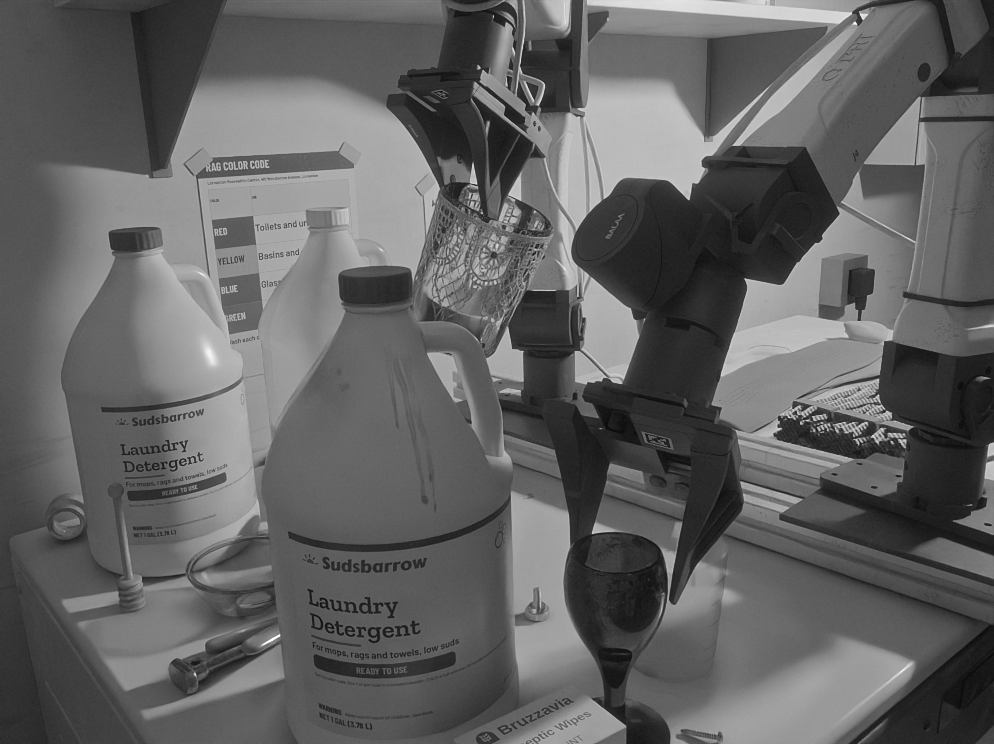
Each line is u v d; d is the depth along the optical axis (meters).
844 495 0.811
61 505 0.866
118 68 0.997
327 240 0.904
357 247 0.931
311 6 1.001
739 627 0.694
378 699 0.517
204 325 0.785
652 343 0.559
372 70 1.198
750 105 1.730
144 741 0.597
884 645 0.665
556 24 0.918
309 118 1.153
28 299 0.984
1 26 0.918
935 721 0.677
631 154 1.546
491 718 0.552
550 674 0.643
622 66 1.491
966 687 0.701
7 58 0.927
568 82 0.950
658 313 0.569
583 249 0.548
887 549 0.714
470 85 0.668
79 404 0.758
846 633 0.681
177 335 0.760
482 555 0.521
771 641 0.674
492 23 0.710
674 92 1.585
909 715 0.641
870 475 0.828
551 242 0.994
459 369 0.556
